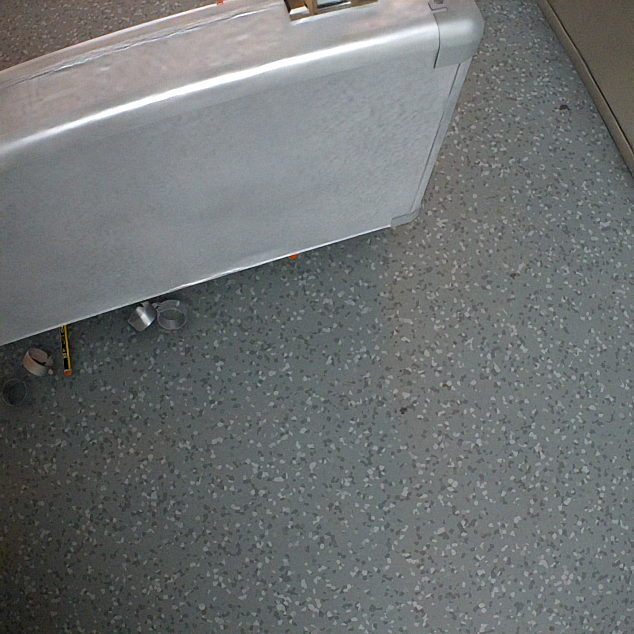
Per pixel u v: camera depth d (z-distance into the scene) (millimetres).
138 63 299
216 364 621
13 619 532
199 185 381
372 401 611
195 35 305
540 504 579
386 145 409
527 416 607
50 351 622
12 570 548
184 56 301
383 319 638
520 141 711
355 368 621
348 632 540
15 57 750
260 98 317
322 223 499
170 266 481
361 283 651
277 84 309
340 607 547
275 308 640
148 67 299
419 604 549
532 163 702
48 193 330
